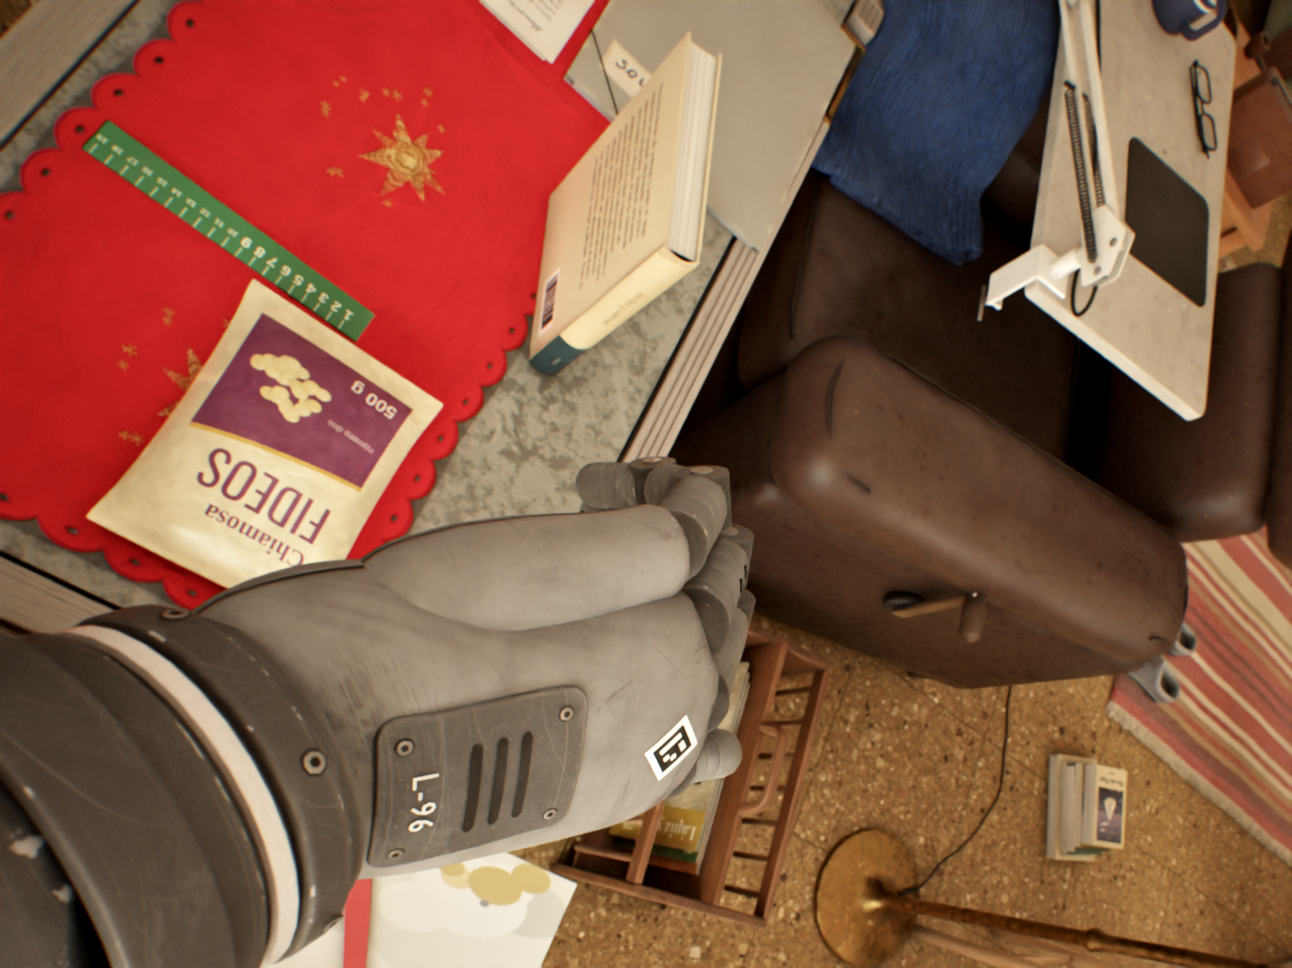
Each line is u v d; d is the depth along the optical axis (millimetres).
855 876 1676
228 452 600
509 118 783
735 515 1092
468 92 764
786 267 1164
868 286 1204
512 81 787
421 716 144
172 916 104
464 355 745
